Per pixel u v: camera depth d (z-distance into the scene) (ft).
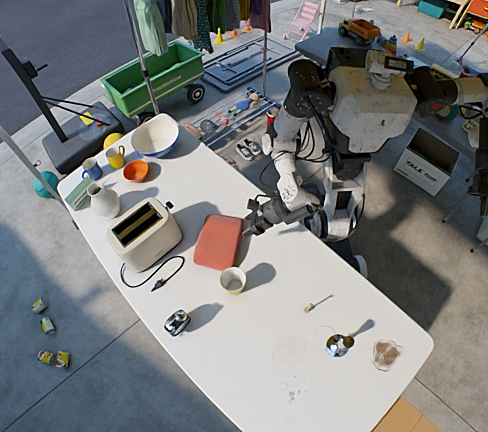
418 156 6.827
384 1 14.597
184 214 4.285
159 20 4.319
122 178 4.642
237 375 3.178
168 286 3.742
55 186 7.118
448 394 4.798
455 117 5.204
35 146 8.531
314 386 3.088
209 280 3.785
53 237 6.786
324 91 2.753
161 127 4.971
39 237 6.782
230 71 9.833
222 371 3.203
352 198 4.140
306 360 3.254
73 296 6.017
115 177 4.657
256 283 3.760
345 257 5.862
